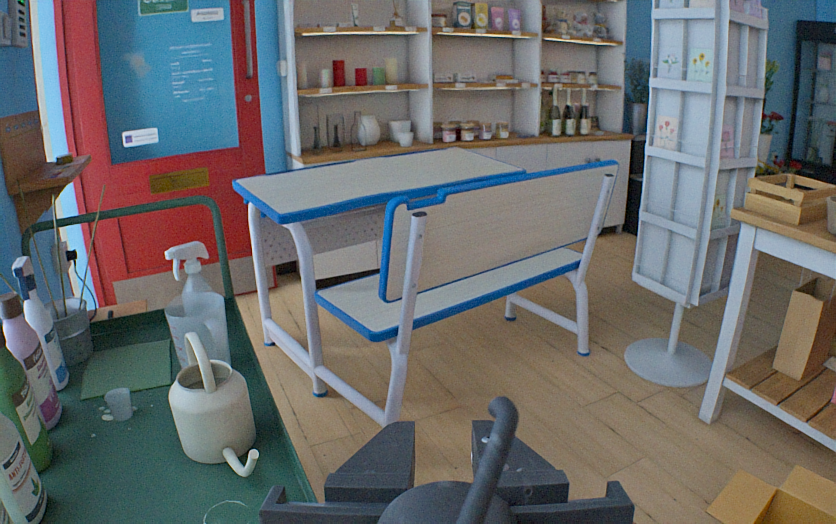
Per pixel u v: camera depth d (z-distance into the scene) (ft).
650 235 6.456
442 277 5.144
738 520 3.413
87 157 4.749
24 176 3.955
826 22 14.184
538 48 10.272
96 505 2.130
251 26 8.082
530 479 0.673
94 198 7.765
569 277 6.857
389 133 10.473
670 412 5.930
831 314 4.963
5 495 1.815
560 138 10.730
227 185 8.767
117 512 2.106
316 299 5.922
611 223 12.227
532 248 5.850
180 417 2.391
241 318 3.768
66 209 7.870
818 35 14.620
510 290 6.045
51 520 1.997
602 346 7.525
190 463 2.469
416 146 9.591
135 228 8.274
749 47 5.175
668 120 5.823
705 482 4.761
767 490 3.652
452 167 7.710
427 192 6.759
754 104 5.500
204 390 2.390
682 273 6.067
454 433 5.832
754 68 5.319
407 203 4.418
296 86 8.545
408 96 10.385
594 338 7.761
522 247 5.722
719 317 8.195
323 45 9.341
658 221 6.154
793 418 4.580
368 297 5.839
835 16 15.224
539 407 6.224
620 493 0.650
